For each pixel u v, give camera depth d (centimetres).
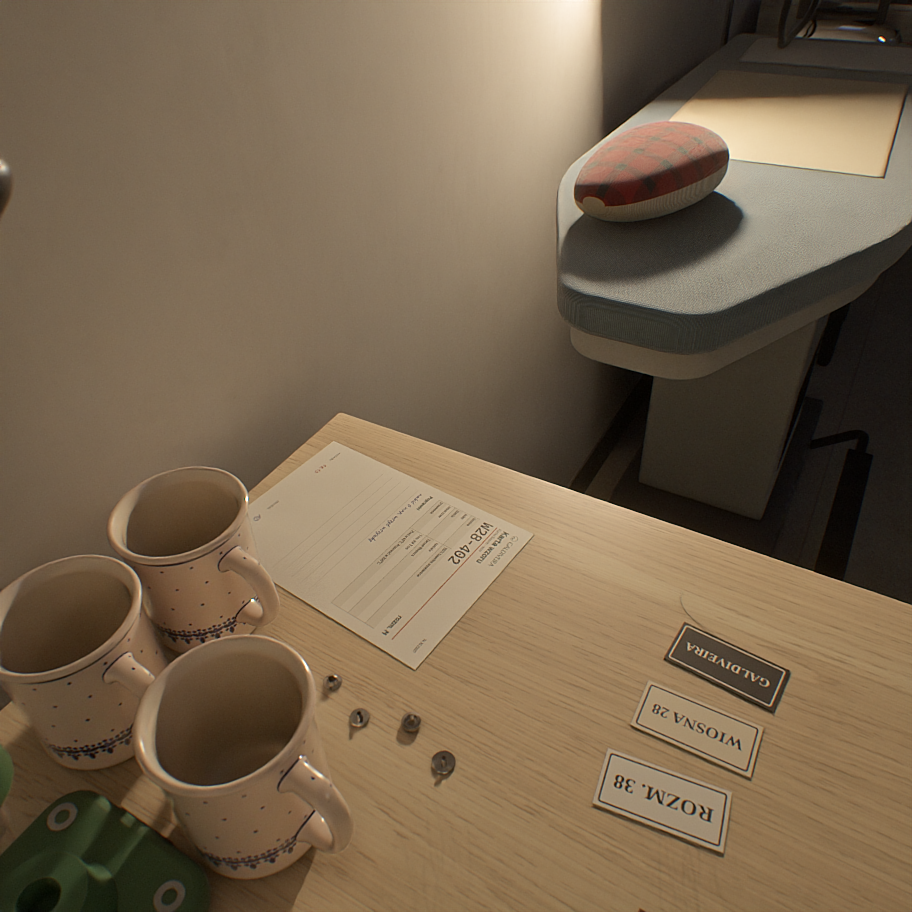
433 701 48.4
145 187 53.4
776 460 148.1
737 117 114.3
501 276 108.4
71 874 36.6
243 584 50.1
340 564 57.8
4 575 52.5
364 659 51.1
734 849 40.8
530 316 122.1
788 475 168.8
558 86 106.9
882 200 88.0
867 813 42.0
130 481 59.9
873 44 147.9
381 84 72.8
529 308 120.7
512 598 54.7
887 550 164.0
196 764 42.8
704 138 85.0
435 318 95.1
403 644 51.8
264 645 40.4
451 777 44.5
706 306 70.2
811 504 175.8
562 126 111.9
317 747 39.3
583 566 56.8
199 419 64.5
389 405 91.3
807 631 51.5
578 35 107.8
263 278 66.3
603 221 86.2
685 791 43.2
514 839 41.6
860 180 93.0
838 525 147.9
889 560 161.8
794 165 97.6
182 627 49.5
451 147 87.0
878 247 79.6
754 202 88.9
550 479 156.5
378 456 67.7
